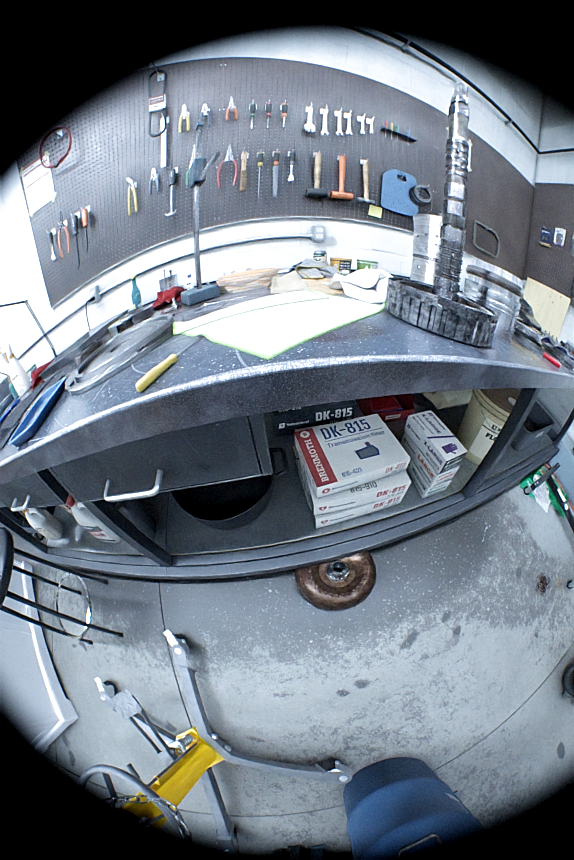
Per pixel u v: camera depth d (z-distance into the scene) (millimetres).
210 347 260
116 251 472
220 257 815
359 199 657
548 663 303
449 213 199
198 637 600
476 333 292
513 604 650
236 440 290
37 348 482
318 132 286
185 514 797
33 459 141
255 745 242
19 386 276
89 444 190
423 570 865
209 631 633
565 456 1070
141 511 655
